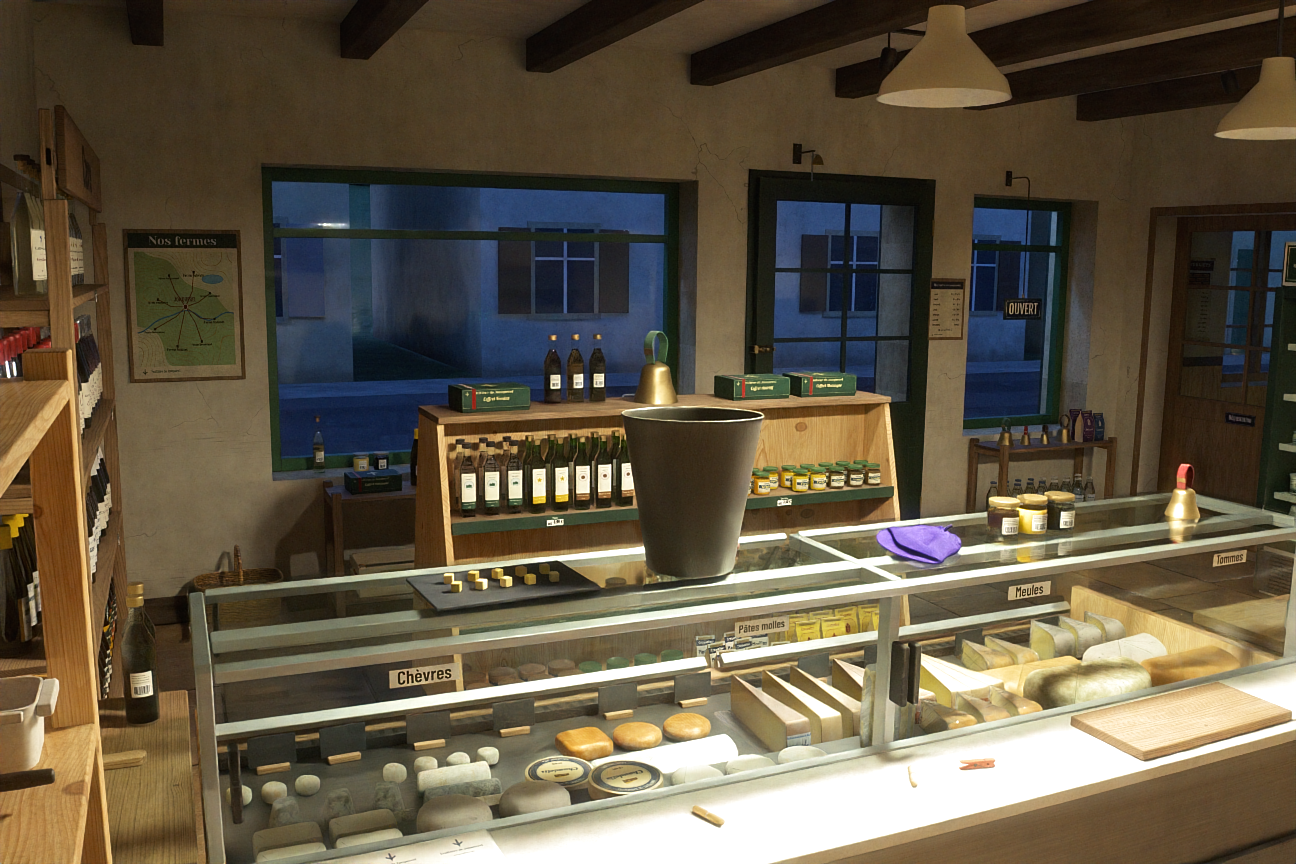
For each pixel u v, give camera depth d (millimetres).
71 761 1097
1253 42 5075
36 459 1132
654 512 2053
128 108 5120
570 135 6007
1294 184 6524
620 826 1823
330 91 5477
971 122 7057
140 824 1791
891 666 2095
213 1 4953
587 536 4300
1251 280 7085
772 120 6484
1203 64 5340
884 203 6813
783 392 4475
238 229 5398
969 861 1932
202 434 5468
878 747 2120
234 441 5534
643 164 6201
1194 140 7169
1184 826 2160
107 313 3772
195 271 5330
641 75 6120
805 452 4645
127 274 5209
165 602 5508
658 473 2029
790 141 6552
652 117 6182
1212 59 5290
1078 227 7770
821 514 4723
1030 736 2184
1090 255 7682
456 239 6104
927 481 7323
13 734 1053
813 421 4639
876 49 5988
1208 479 7462
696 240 6415
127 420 5317
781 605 1957
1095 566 2256
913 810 1883
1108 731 2154
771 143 6503
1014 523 2359
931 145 6958
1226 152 6949
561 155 6003
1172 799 2132
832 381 4561
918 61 2054
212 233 5337
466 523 3847
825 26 4952
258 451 5589
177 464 5440
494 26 5520
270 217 5688
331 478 5757
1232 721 2197
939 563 2164
